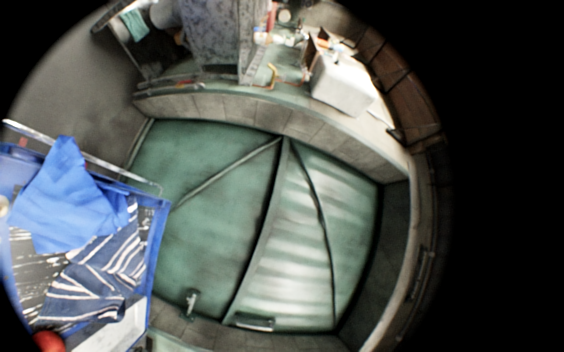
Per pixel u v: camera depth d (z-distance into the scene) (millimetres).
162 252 780
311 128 546
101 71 314
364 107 308
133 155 880
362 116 413
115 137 682
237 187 761
